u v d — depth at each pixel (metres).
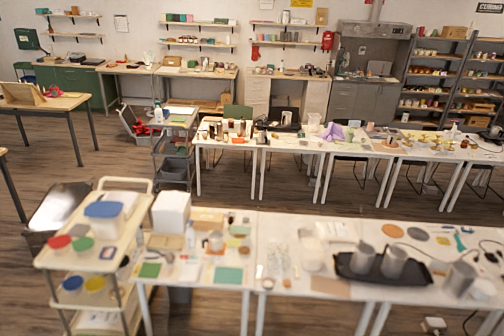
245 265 2.068
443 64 5.960
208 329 2.470
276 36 5.882
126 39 6.055
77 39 6.100
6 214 3.537
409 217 3.778
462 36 5.283
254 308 2.645
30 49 6.113
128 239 2.018
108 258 1.885
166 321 2.514
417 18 5.609
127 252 2.422
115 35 6.031
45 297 2.656
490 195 4.257
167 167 4.163
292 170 4.617
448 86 6.151
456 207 3.990
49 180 4.147
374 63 5.980
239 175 4.440
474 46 5.779
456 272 1.837
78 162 4.431
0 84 3.911
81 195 3.308
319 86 5.690
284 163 4.786
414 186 4.375
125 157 4.751
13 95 4.107
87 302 2.040
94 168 4.447
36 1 5.816
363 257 1.904
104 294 2.096
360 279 1.941
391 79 5.733
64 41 6.137
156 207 2.230
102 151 4.883
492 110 5.893
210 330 2.466
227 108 4.580
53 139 5.167
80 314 2.350
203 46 6.040
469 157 3.540
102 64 5.900
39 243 2.890
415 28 5.688
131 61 6.155
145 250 2.147
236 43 5.981
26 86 3.933
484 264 2.160
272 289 1.915
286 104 6.115
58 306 1.999
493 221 3.776
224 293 2.760
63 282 2.071
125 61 6.042
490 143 3.890
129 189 4.044
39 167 4.412
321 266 2.087
